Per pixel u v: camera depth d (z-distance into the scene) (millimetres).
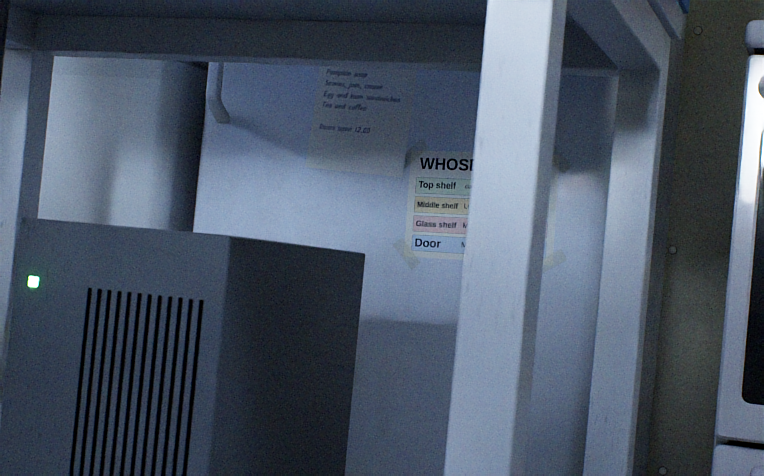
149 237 1102
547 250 1711
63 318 1126
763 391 1679
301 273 1223
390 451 1768
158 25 1617
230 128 1878
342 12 1479
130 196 1900
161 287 1095
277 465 1205
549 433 1696
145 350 1096
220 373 1079
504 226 893
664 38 1400
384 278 1785
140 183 1895
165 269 1095
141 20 1626
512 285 889
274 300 1169
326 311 1289
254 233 1856
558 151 1713
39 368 1132
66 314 1125
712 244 2304
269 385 1174
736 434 1683
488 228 897
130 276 1106
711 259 2303
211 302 1078
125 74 1914
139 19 1627
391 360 1775
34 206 1706
